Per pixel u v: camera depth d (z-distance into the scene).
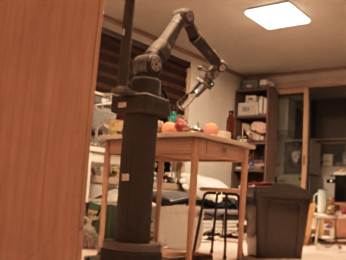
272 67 6.936
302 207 3.213
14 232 1.155
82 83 1.344
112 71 5.324
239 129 7.330
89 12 1.370
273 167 7.005
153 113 2.346
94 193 5.140
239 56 6.530
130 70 5.578
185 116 6.371
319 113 8.616
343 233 5.285
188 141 2.639
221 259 3.000
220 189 3.105
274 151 7.044
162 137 2.735
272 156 6.991
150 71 2.420
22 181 1.181
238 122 7.315
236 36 5.734
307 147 6.828
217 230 4.842
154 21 5.422
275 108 7.116
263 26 5.327
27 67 1.204
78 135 1.327
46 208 1.234
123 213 2.294
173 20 2.632
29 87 1.207
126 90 2.282
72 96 1.315
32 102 1.213
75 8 1.330
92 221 3.331
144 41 5.831
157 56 2.460
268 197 3.175
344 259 3.219
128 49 2.319
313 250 3.836
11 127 1.163
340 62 6.403
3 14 1.150
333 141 8.396
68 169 1.295
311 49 5.975
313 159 8.013
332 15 4.817
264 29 5.419
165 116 2.421
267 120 6.925
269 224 3.180
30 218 1.194
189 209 2.557
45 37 1.249
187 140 2.644
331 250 3.873
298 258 3.183
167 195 5.032
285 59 6.496
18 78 1.182
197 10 5.013
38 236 1.210
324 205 4.608
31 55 1.214
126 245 2.211
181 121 2.698
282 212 3.201
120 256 2.197
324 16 4.867
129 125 2.353
